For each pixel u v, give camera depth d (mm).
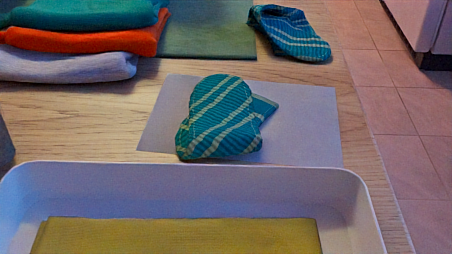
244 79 500
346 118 450
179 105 459
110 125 431
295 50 536
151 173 351
